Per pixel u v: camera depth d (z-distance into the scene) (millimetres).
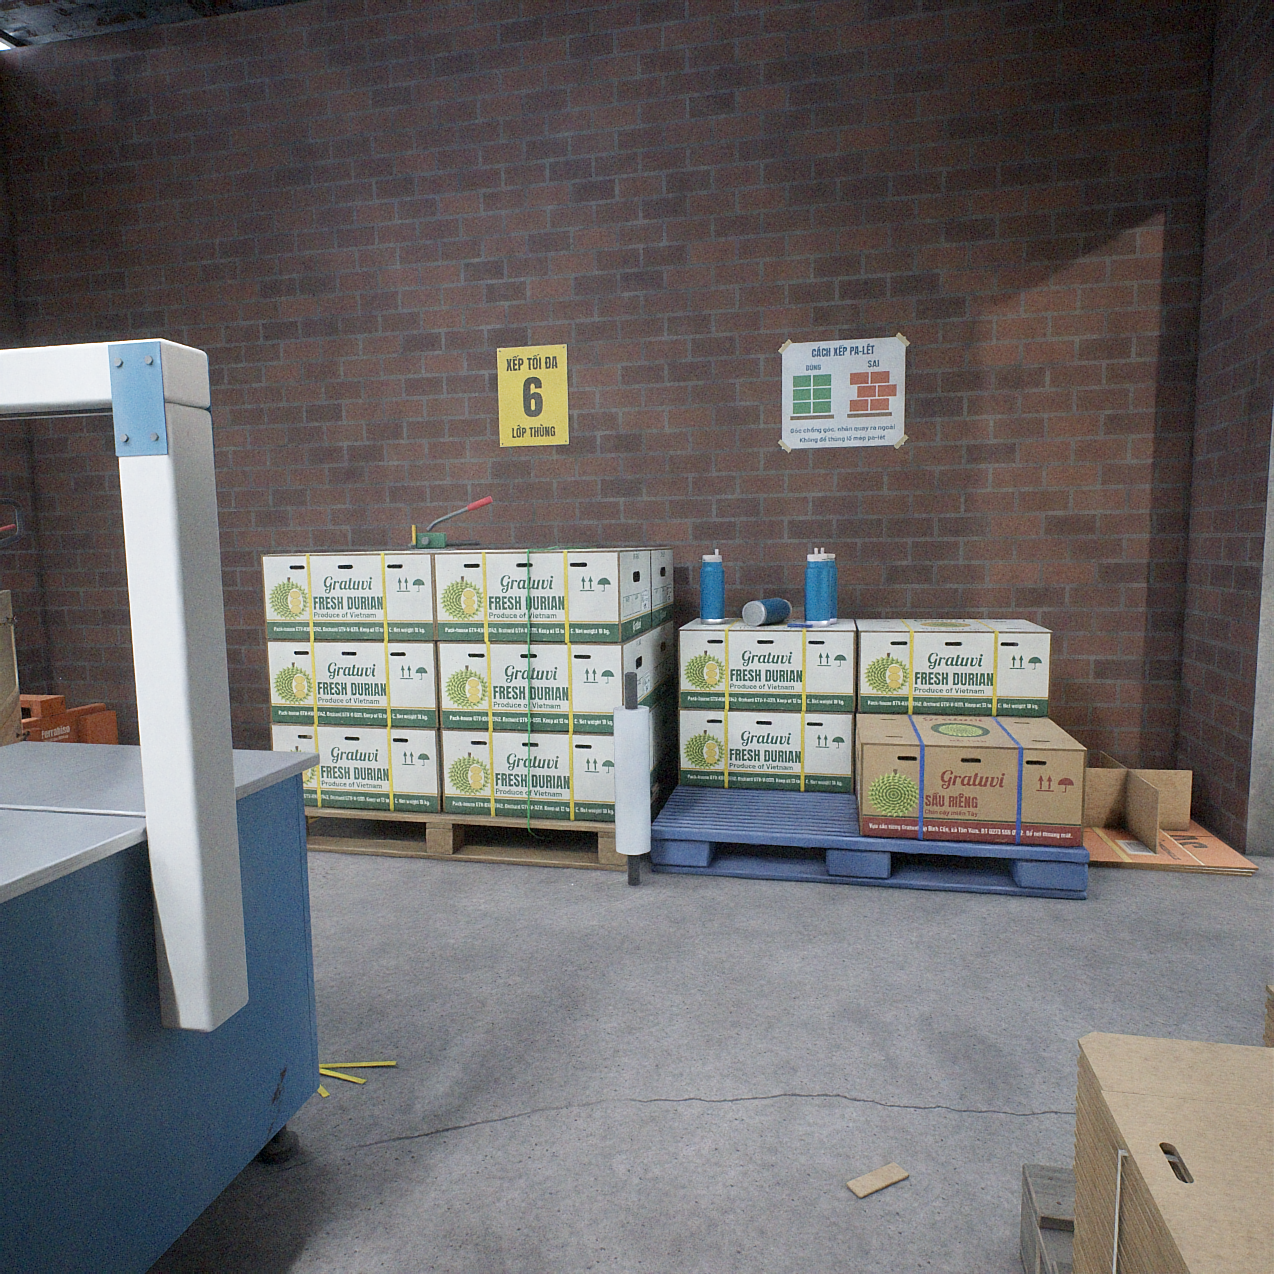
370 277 3830
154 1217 1145
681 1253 1266
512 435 3769
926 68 3290
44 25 4147
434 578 2802
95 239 4089
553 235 3646
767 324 3507
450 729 2846
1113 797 3001
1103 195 3214
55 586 4340
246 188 3906
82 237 4102
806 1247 1274
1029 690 2887
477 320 3752
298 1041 1452
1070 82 3197
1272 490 2676
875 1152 1469
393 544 3942
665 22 3465
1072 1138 1496
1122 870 2690
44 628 4360
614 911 2445
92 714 3836
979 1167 1431
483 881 2677
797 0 3357
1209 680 3081
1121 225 3212
